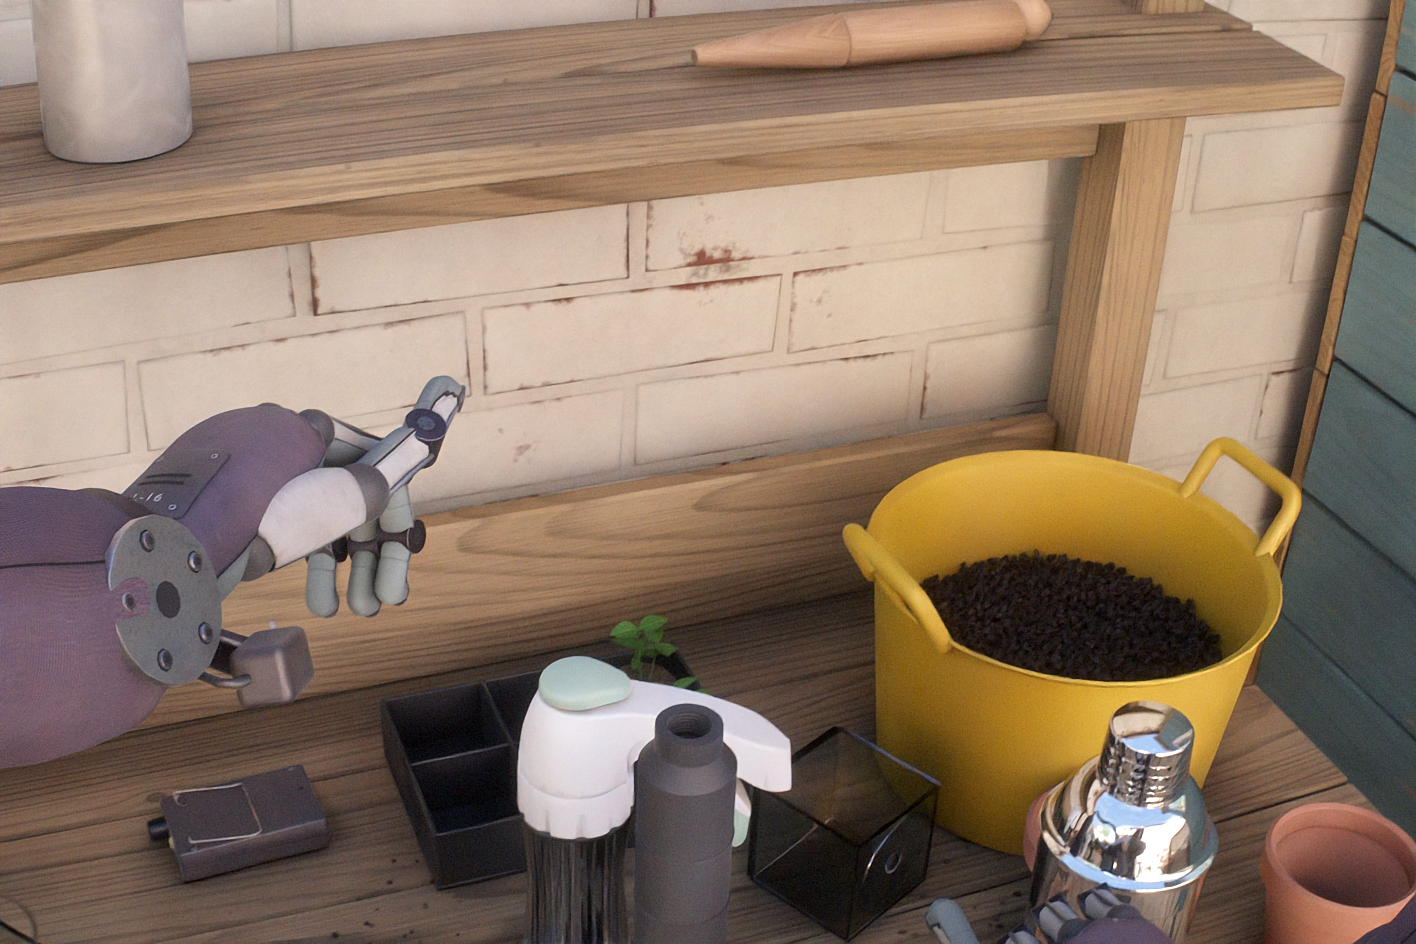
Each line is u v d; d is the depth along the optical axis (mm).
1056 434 1355
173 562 477
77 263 1004
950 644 1042
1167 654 1147
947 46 1038
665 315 1246
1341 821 1044
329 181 871
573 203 1108
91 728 455
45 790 1122
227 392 1148
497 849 1068
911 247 1298
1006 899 1084
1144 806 847
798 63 1005
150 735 1175
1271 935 1025
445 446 1233
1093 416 1319
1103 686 1019
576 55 1024
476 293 1182
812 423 1342
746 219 1234
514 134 913
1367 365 1405
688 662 1275
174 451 642
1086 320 1290
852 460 1290
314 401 1176
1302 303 1474
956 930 796
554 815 906
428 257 1155
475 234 1160
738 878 1091
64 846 1079
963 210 1297
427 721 1170
